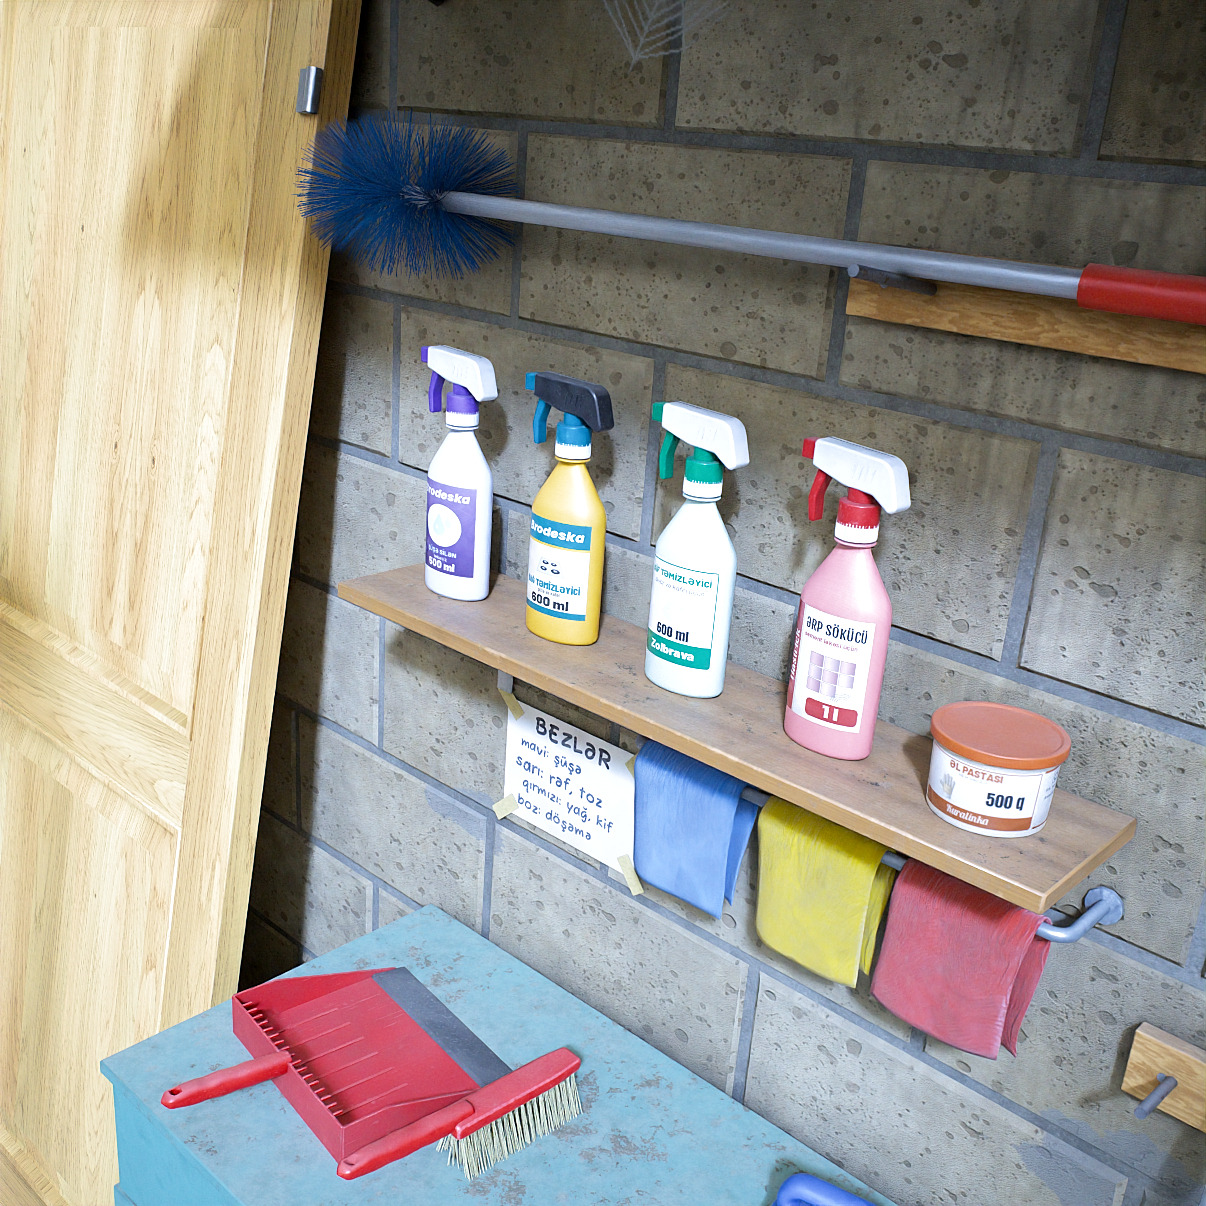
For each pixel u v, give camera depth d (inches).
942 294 40.87
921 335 42.52
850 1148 51.89
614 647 51.22
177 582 65.54
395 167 53.69
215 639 63.37
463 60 53.92
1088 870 38.41
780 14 43.51
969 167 40.45
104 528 70.01
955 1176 48.63
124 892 70.88
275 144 57.91
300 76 56.05
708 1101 54.27
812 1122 52.98
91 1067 74.53
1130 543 39.29
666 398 50.39
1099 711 41.24
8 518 77.37
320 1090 50.60
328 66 55.55
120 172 66.84
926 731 45.52
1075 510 40.26
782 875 46.44
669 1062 56.39
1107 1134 43.98
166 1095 49.15
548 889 61.39
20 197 74.06
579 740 57.53
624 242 50.09
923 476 43.53
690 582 45.67
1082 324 38.10
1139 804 40.82
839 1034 51.02
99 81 67.68
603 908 59.03
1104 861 39.36
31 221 73.37
